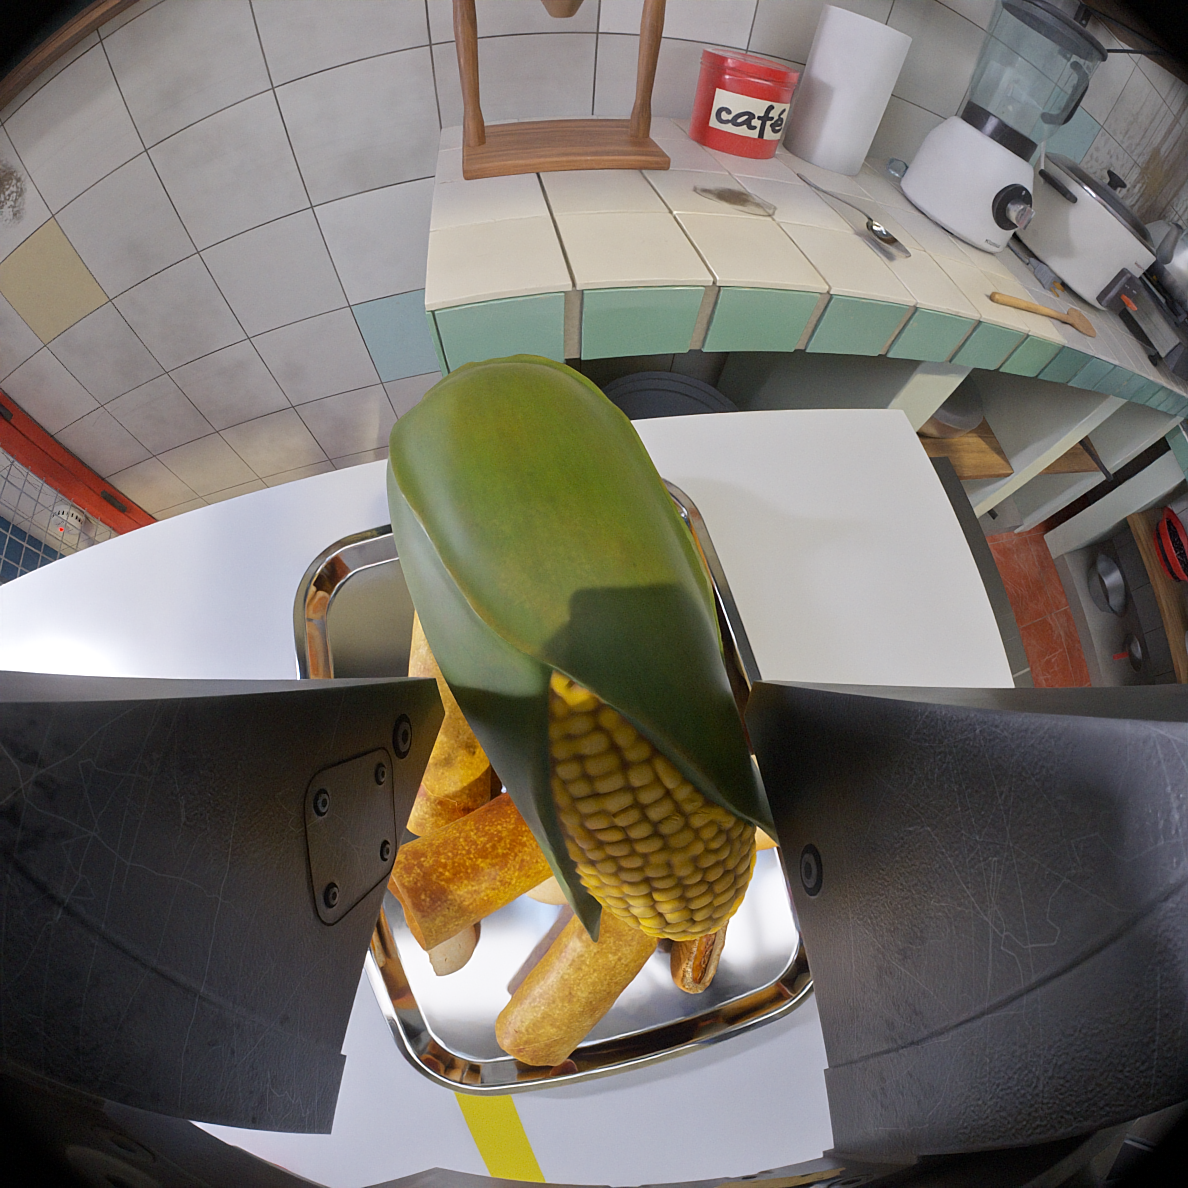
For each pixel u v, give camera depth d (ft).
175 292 1.556
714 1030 0.609
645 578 0.259
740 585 0.946
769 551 0.976
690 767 0.245
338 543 0.872
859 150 1.212
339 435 3.071
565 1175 0.491
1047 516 3.852
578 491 0.259
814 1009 0.655
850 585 0.961
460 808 0.664
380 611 0.888
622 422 0.319
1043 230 1.200
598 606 0.243
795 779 0.231
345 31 0.777
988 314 1.058
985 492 2.942
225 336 1.962
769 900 0.739
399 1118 0.524
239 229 1.436
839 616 0.935
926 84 1.076
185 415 2.338
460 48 0.758
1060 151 1.127
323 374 2.509
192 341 1.881
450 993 0.652
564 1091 0.586
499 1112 0.556
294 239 1.622
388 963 0.640
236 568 0.902
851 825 0.166
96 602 0.843
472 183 1.081
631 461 0.300
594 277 0.910
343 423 2.971
